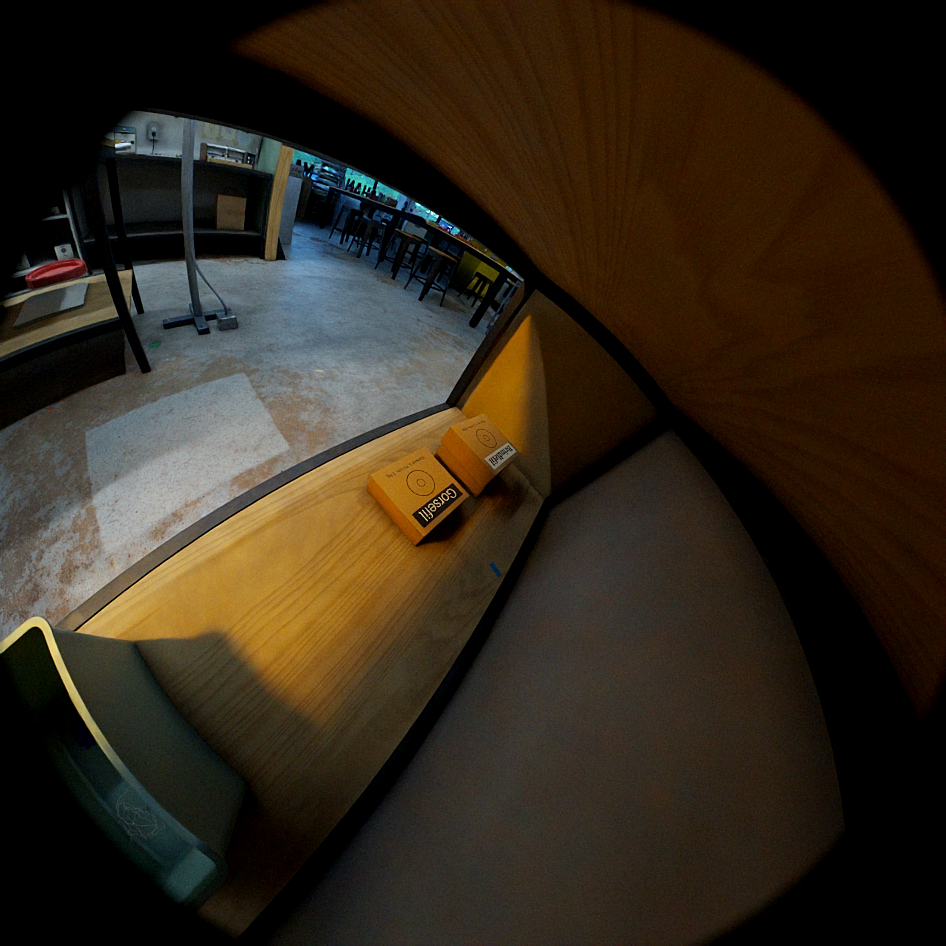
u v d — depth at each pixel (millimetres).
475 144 74
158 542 313
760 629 117
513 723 262
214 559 293
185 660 179
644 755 117
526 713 265
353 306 1459
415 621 477
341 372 1029
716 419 235
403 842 129
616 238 104
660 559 312
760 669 94
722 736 81
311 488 494
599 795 108
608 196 67
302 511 456
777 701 64
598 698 211
